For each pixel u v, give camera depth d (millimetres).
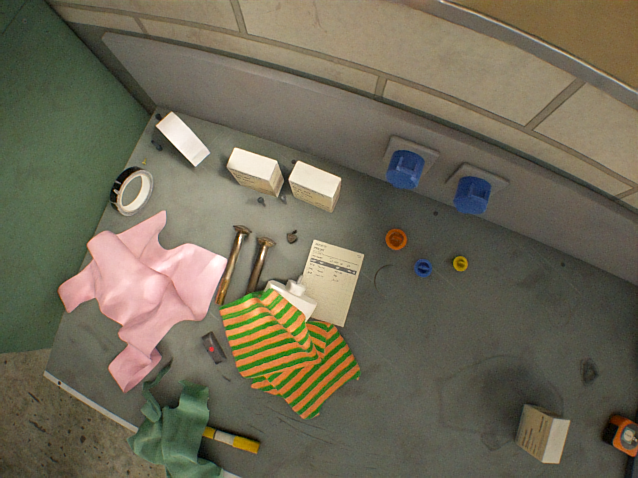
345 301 647
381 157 593
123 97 733
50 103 542
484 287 650
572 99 308
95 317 646
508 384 613
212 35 442
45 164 585
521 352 624
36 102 511
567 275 651
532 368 617
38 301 672
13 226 552
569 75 281
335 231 674
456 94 388
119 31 495
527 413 581
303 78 471
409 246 667
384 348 631
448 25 295
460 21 264
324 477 586
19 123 493
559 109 331
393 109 461
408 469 586
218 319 645
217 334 639
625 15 188
